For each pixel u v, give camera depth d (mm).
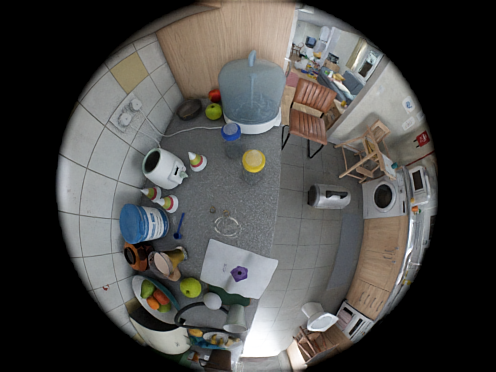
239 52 263
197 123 477
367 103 601
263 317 895
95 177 145
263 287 313
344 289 925
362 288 638
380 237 754
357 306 489
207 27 121
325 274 1046
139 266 220
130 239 202
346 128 1131
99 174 162
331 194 892
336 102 1227
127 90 160
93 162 129
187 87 445
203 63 309
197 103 500
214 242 352
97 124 105
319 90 767
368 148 864
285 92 1821
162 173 302
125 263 236
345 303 729
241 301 293
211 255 336
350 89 1438
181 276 316
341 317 556
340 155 1468
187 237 358
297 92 891
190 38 158
